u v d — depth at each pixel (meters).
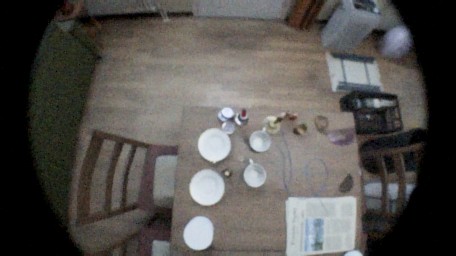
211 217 0.708
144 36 1.846
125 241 0.793
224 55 1.781
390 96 1.478
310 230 0.682
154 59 1.765
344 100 1.575
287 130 0.810
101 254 0.622
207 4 1.750
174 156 1.030
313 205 0.710
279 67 1.748
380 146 1.259
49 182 1.098
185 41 1.826
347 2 1.360
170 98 1.649
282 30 1.877
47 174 1.087
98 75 1.716
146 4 1.764
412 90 1.707
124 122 1.582
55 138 1.189
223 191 0.718
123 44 1.819
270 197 0.731
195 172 0.757
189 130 0.807
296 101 1.650
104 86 1.682
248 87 1.686
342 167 0.764
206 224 0.643
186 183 0.744
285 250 0.672
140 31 1.866
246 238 0.685
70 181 1.424
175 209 0.715
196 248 0.618
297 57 1.783
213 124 0.816
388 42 1.626
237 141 0.795
